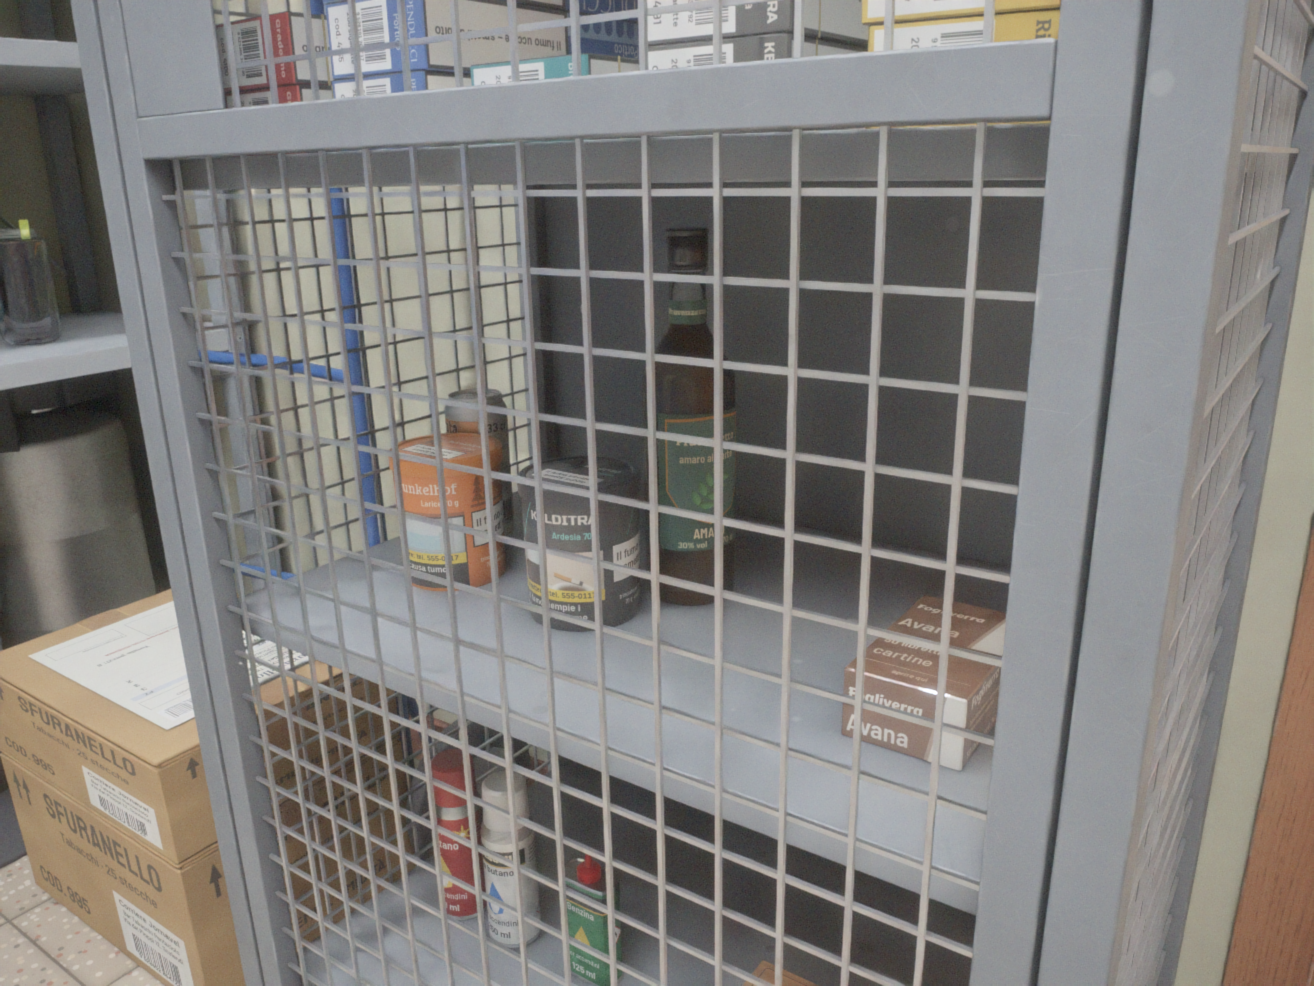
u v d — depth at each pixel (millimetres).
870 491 463
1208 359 378
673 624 813
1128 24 349
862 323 934
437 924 1035
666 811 1211
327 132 594
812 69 418
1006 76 376
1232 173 353
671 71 455
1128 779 420
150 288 747
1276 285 724
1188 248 356
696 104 452
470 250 564
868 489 463
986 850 468
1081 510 402
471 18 643
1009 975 478
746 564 931
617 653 766
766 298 983
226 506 781
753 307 994
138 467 1826
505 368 1238
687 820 1193
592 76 480
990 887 472
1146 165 357
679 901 1061
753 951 990
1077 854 442
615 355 529
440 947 1004
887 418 944
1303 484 783
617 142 521
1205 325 360
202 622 835
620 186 1045
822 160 461
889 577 895
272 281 1457
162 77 675
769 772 612
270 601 780
